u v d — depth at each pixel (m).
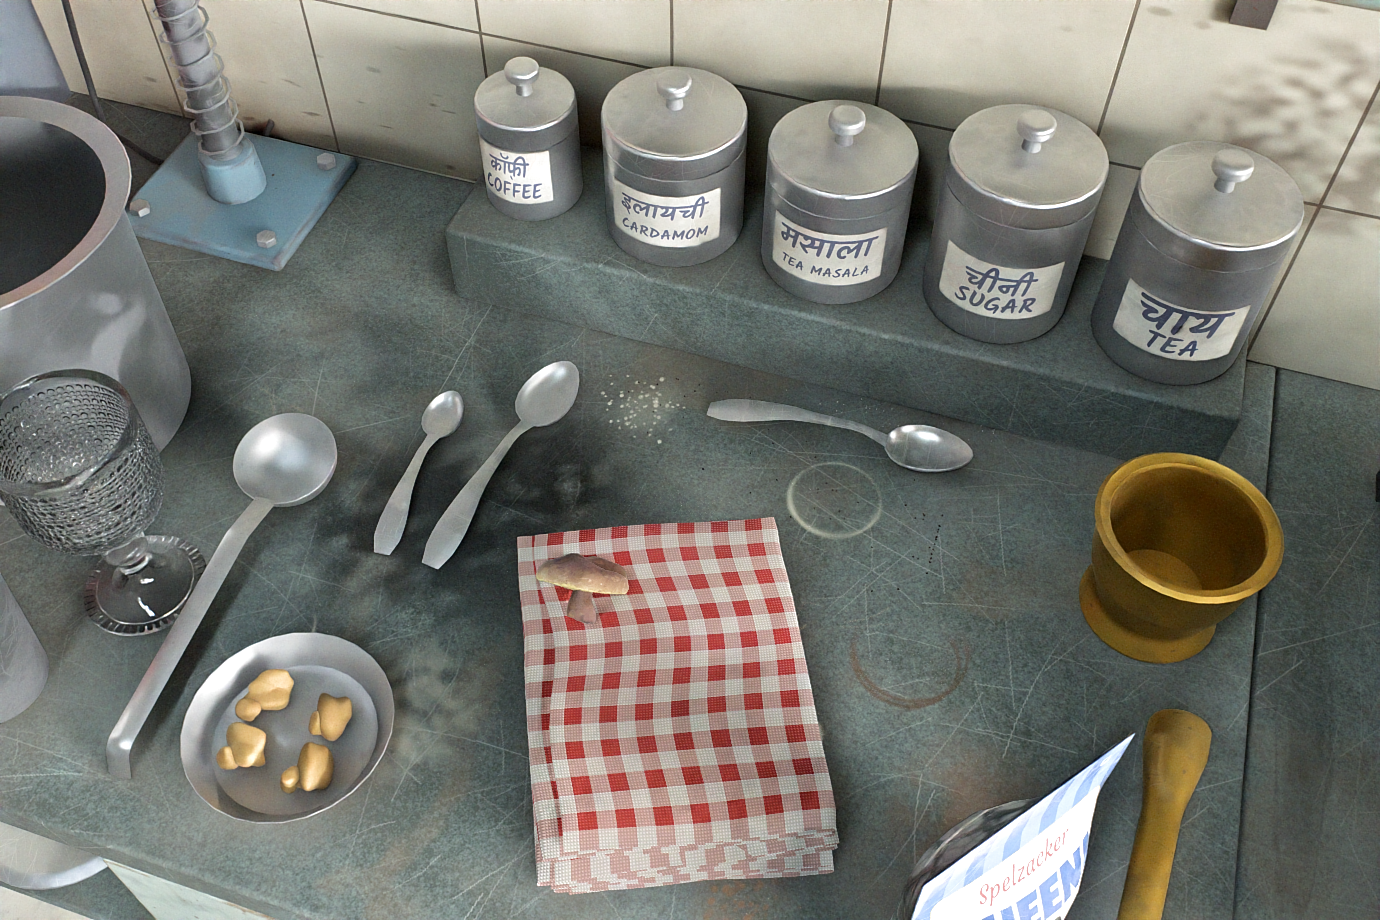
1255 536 0.798
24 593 0.862
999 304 0.875
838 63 0.909
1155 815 0.746
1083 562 0.882
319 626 0.849
